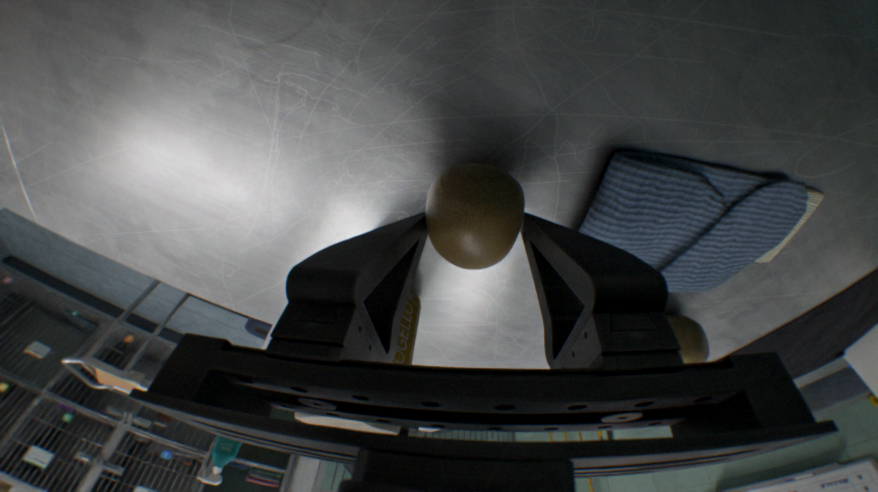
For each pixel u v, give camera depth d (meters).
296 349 0.069
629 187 0.122
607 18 0.090
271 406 0.088
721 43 0.087
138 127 0.130
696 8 0.080
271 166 0.147
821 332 0.227
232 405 0.071
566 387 0.058
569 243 0.094
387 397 0.061
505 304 0.211
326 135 0.134
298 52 0.107
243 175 0.151
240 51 0.106
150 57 0.104
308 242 0.182
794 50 0.081
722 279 0.166
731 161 0.123
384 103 0.123
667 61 0.097
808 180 0.122
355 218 0.167
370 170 0.146
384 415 0.077
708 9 0.080
